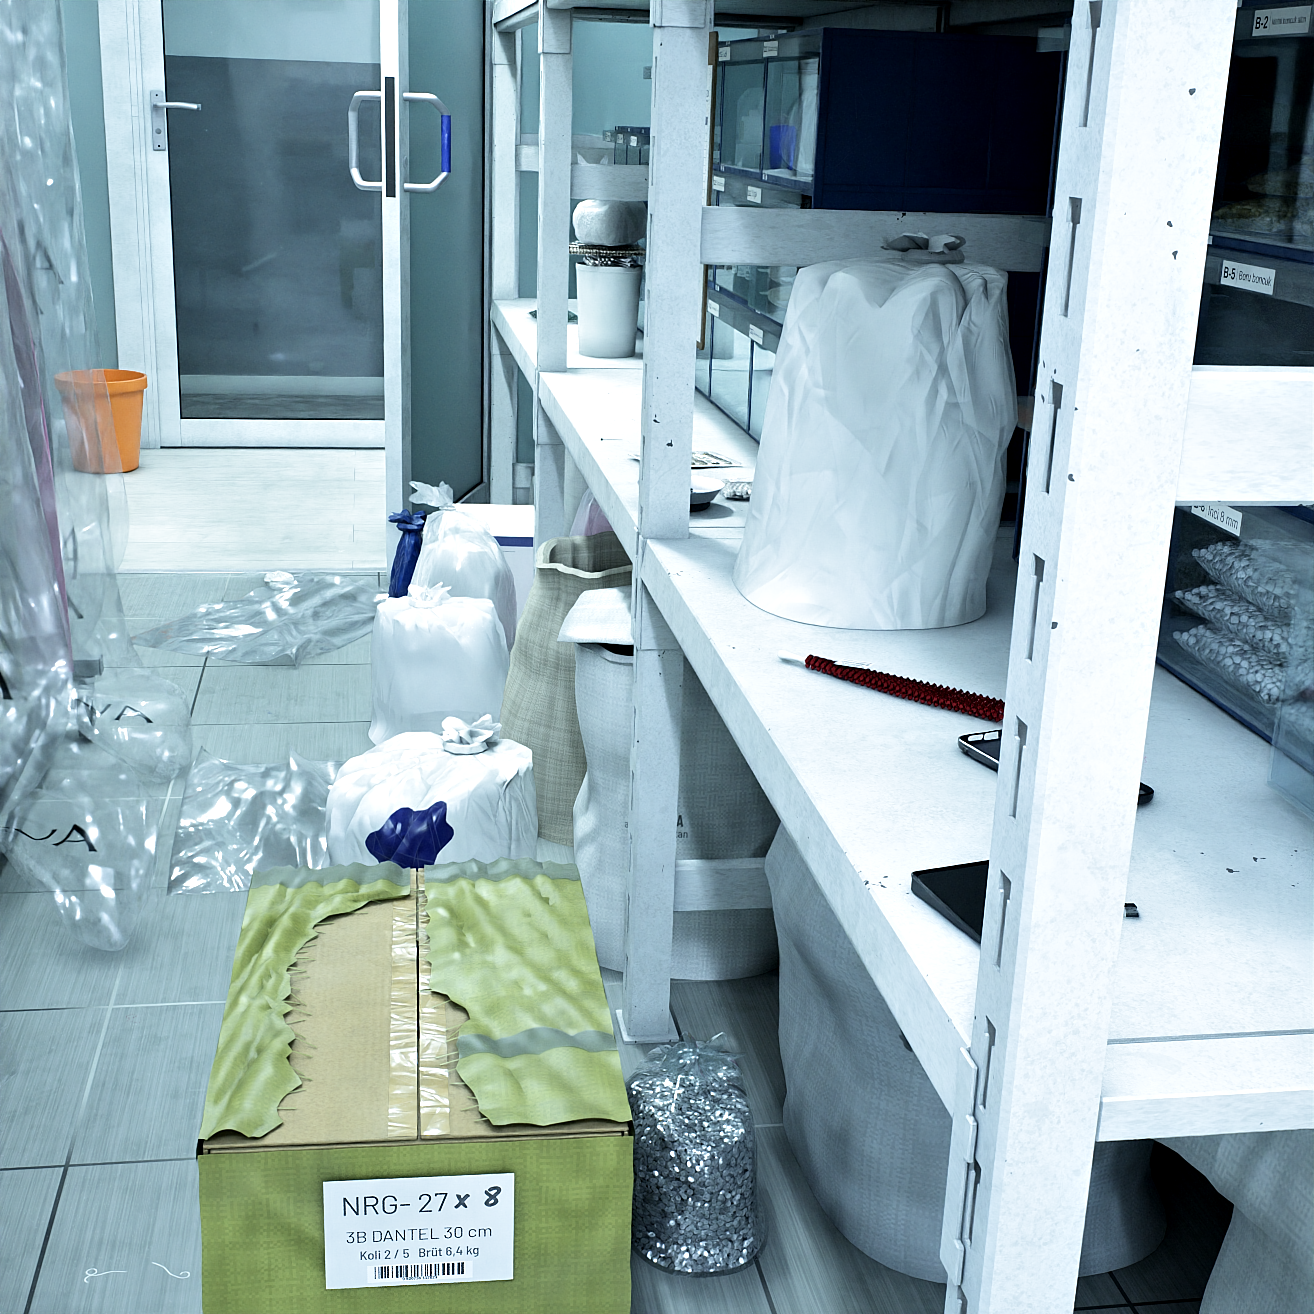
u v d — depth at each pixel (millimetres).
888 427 1629
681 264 1892
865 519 1662
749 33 4627
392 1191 1402
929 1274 1740
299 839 2712
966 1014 956
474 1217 1420
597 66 4591
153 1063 2075
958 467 1641
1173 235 749
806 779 1284
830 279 1666
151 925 2416
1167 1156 1964
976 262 1958
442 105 3828
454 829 2249
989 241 1953
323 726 3199
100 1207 1805
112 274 5431
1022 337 2307
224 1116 1416
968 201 2243
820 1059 1826
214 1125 1402
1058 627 798
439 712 3053
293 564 4287
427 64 4033
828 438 1676
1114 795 827
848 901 1148
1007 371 1690
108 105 5263
